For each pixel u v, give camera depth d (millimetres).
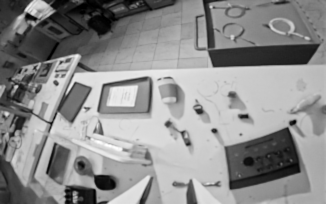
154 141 469
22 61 3849
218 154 317
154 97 564
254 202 153
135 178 425
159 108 526
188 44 1471
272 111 268
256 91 329
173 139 432
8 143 1102
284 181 135
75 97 888
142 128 525
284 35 311
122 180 447
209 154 335
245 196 183
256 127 283
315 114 157
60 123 858
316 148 117
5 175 2581
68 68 1161
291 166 133
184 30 1591
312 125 153
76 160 584
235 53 451
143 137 503
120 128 585
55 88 1165
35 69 1790
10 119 1212
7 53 3546
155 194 349
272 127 248
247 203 164
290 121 207
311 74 201
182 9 1769
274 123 248
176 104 492
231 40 468
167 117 488
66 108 890
